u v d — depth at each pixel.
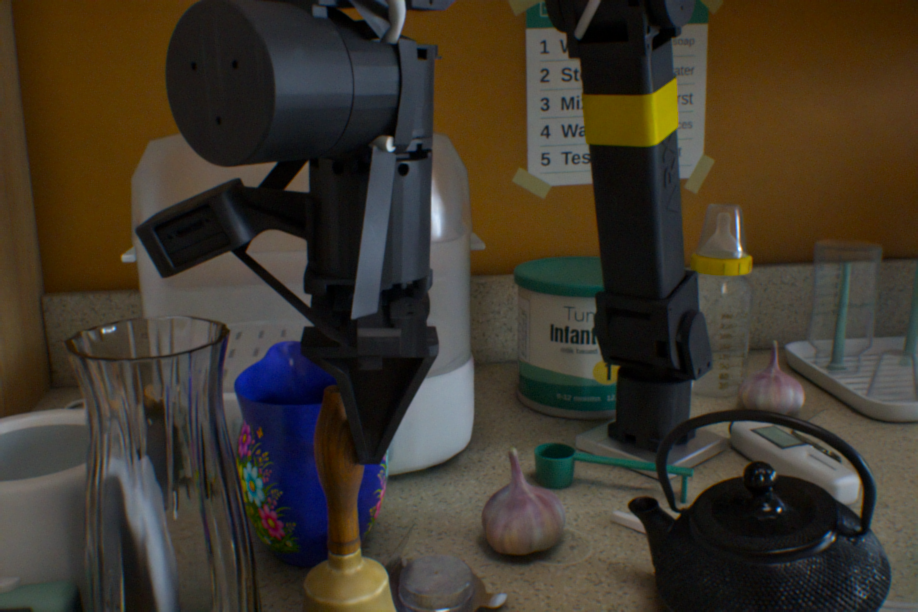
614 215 0.625
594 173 0.618
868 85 0.964
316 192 0.382
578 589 0.530
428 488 0.664
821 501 0.468
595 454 0.717
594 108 0.592
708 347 0.688
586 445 0.722
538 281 0.780
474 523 0.611
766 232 0.990
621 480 0.674
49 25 0.831
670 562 0.477
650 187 0.598
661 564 0.487
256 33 0.299
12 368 0.791
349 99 0.333
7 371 0.778
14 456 0.480
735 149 0.960
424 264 0.398
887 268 1.001
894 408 0.769
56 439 0.489
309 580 0.447
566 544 0.582
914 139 0.988
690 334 0.650
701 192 0.967
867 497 0.435
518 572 0.549
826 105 0.963
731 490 0.496
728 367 0.841
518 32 0.896
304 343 0.371
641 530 0.594
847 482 0.621
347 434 0.422
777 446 0.677
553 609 0.510
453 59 0.893
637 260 0.632
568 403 0.793
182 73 0.327
